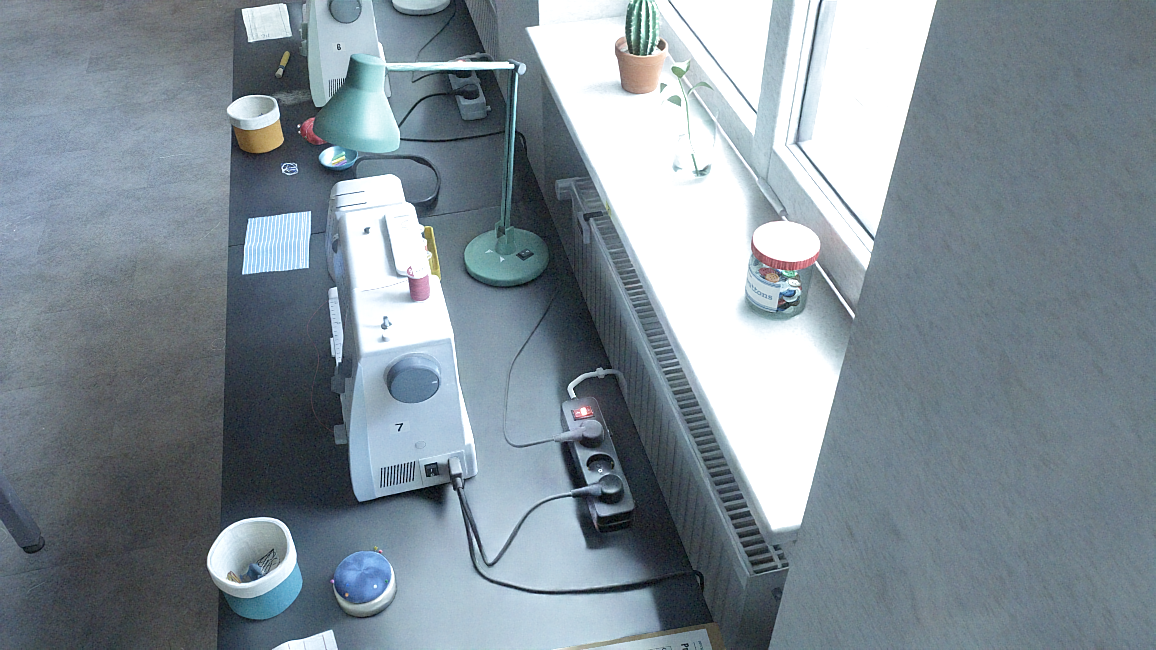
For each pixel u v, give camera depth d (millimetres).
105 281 2841
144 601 2040
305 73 2240
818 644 958
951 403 644
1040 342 543
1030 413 563
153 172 3277
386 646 1154
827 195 1204
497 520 1291
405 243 1281
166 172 3276
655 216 1351
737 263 1271
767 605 1276
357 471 1261
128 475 2295
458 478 1274
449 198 1856
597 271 1794
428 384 1161
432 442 1263
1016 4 514
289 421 1427
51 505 2230
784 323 1182
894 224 676
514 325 1582
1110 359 491
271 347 1546
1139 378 474
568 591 1204
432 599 1202
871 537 799
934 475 682
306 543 1265
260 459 1373
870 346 742
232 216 1816
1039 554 578
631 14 1534
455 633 1167
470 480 1342
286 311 1612
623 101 1594
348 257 1266
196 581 2076
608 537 1269
